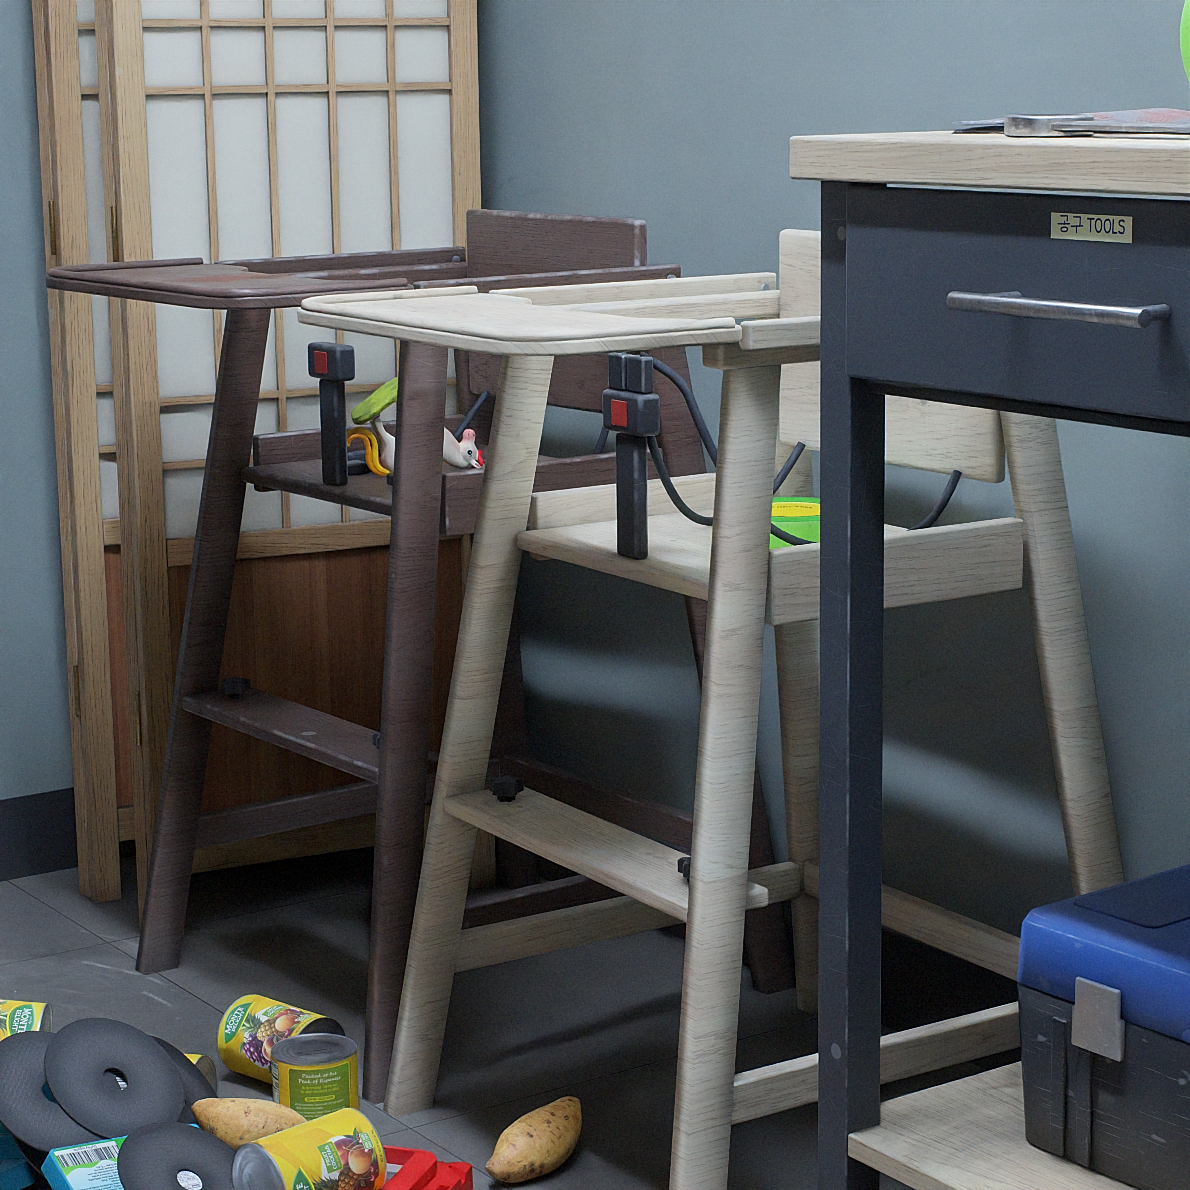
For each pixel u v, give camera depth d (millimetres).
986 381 1752
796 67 2621
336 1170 2150
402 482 2485
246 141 2883
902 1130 1995
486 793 2417
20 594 3165
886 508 2590
